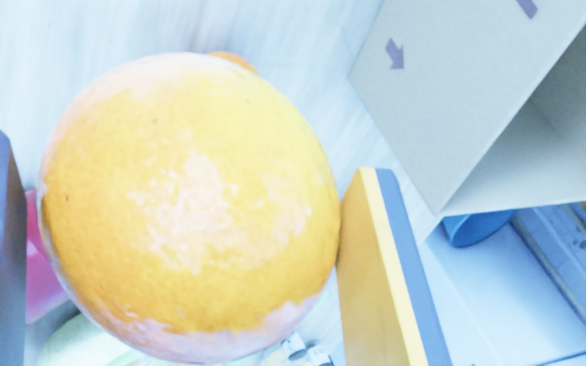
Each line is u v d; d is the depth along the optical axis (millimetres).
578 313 2623
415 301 108
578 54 583
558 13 366
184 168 103
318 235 117
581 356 2412
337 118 554
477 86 416
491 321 2284
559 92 602
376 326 115
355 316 125
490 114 411
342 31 478
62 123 113
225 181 104
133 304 111
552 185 556
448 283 2307
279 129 112
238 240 106
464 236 2431
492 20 400
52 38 391
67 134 110
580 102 588
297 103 518
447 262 2365
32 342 647
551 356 2328
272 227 109
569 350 2399
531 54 382
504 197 516
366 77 500
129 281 108
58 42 394
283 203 109
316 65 494
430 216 786
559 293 2590
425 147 462
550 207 2647
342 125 565
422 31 446
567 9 361
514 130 582
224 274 108
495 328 2272
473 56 415
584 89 583
